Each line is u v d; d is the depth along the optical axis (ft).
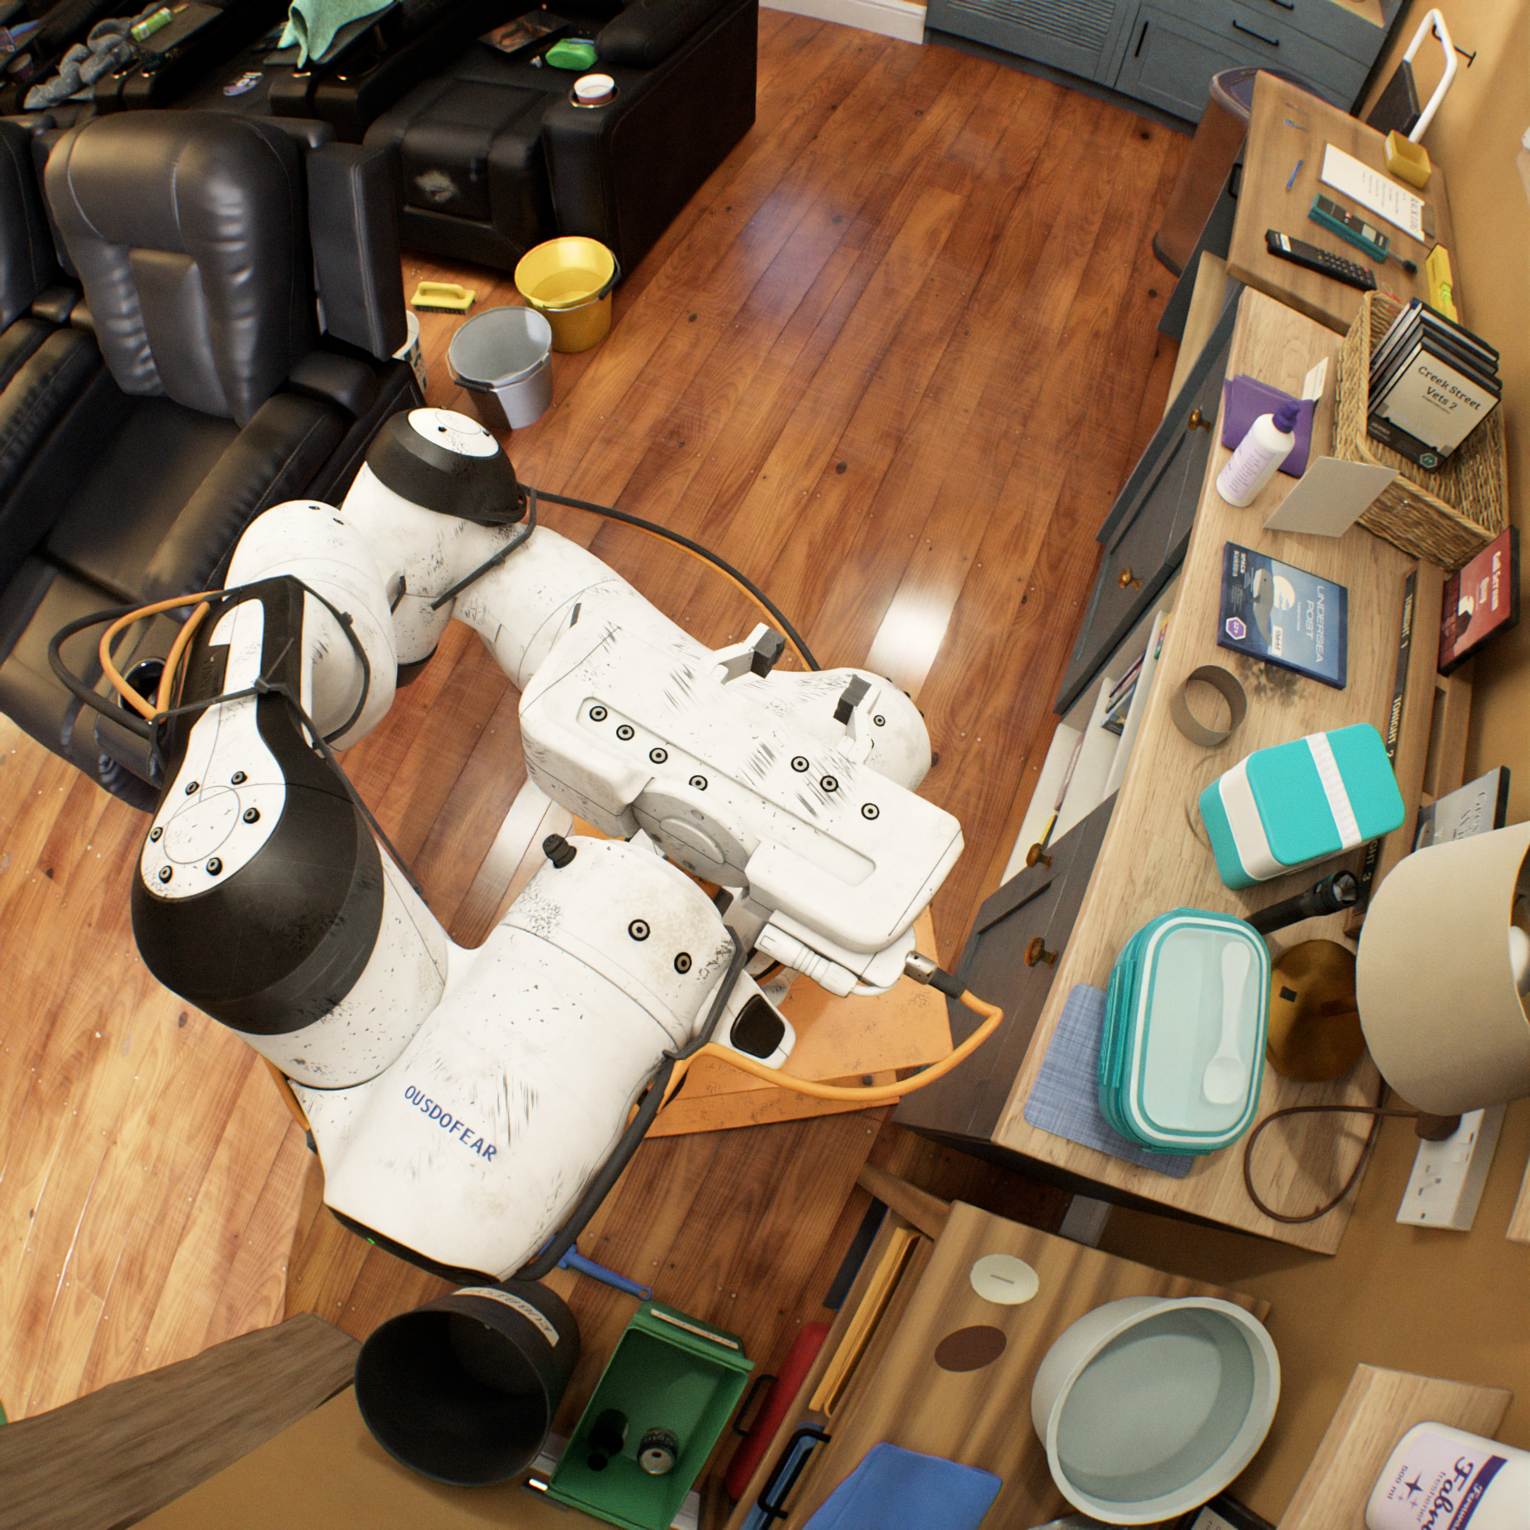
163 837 0.992
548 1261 1.085
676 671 1.474
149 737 1.168
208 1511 2.435
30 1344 4.651
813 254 7.525
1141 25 7.327
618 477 6.767
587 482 6.751
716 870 1.441
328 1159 1.106
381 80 6.090
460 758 6.105
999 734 6.229
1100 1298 2.872
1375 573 3.512
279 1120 5.351
